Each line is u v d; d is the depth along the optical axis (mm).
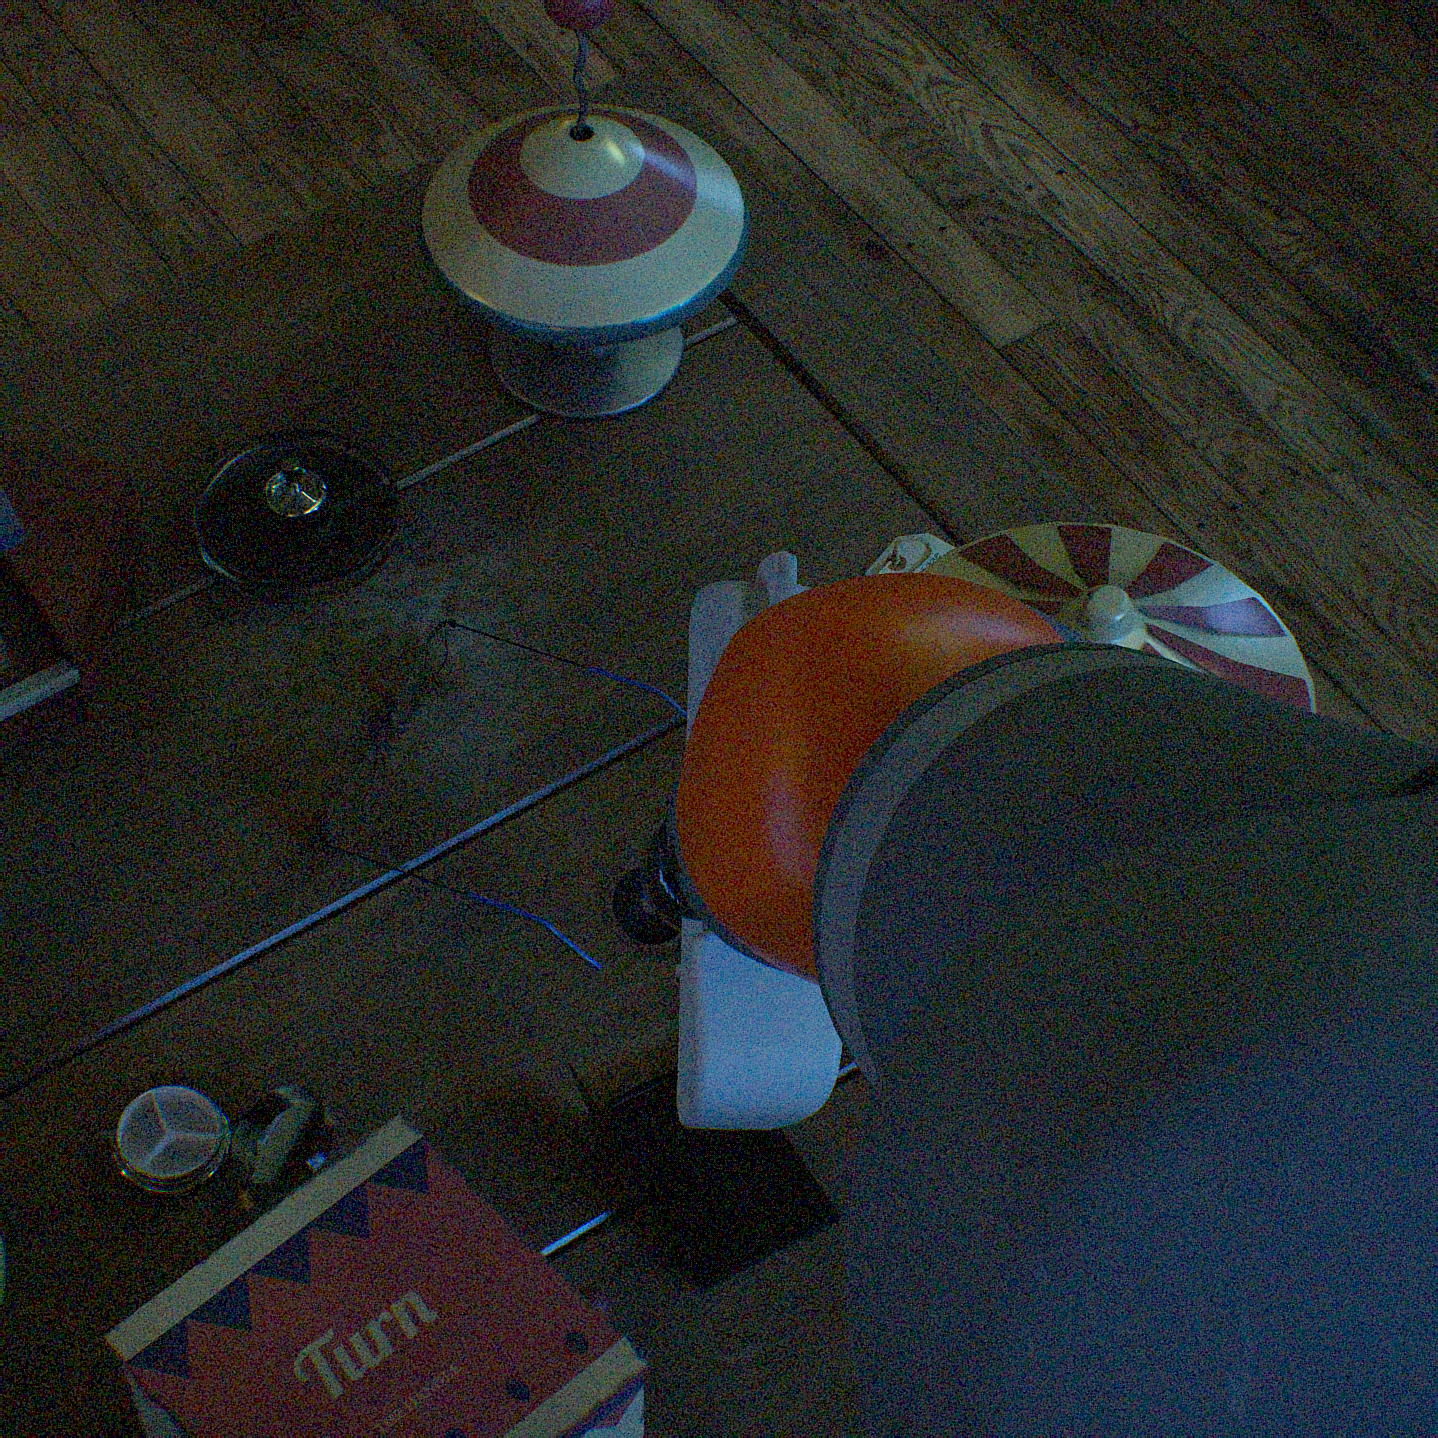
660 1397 1221
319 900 1367
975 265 2702
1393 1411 502
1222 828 559
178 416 1547
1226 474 2556
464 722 1430
